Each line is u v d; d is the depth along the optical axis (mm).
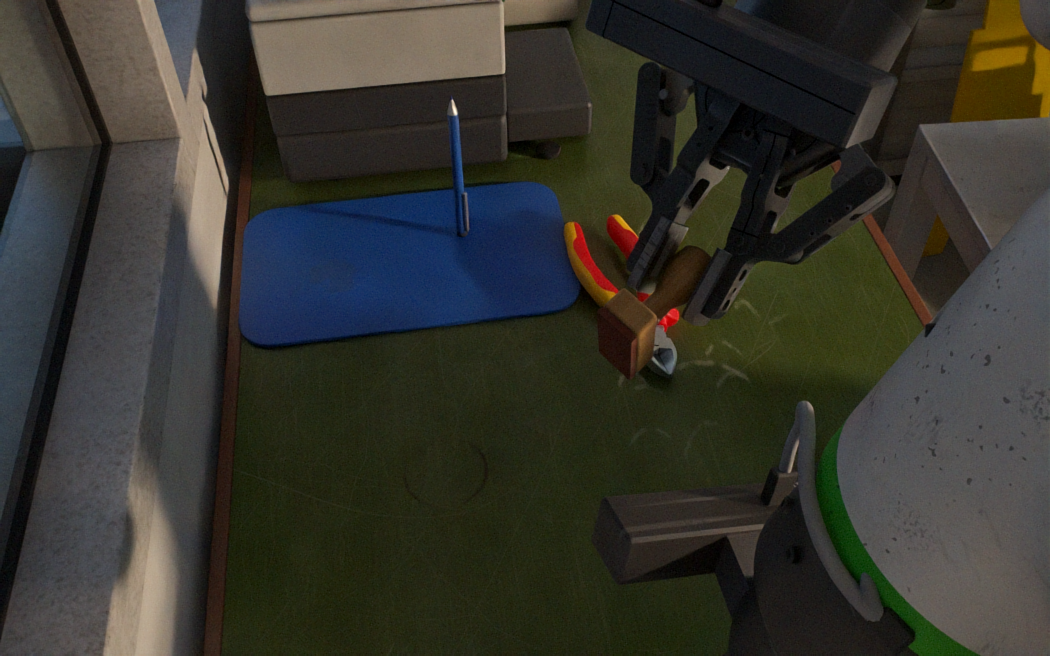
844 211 431
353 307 807
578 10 1130
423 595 637
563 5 1085
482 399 746
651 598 634
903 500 280
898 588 287
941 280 2176
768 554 349
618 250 856
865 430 302
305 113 856
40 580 490
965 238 1023
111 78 696
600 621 623
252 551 660
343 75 835
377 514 678
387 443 719
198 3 871
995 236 980
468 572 647
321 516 677
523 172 931
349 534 668
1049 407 235
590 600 633
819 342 782
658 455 709
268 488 693
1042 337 239
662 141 493
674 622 622
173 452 638
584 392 749
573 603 632
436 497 687
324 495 689
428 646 613
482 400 745
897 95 2199
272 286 824
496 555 656
